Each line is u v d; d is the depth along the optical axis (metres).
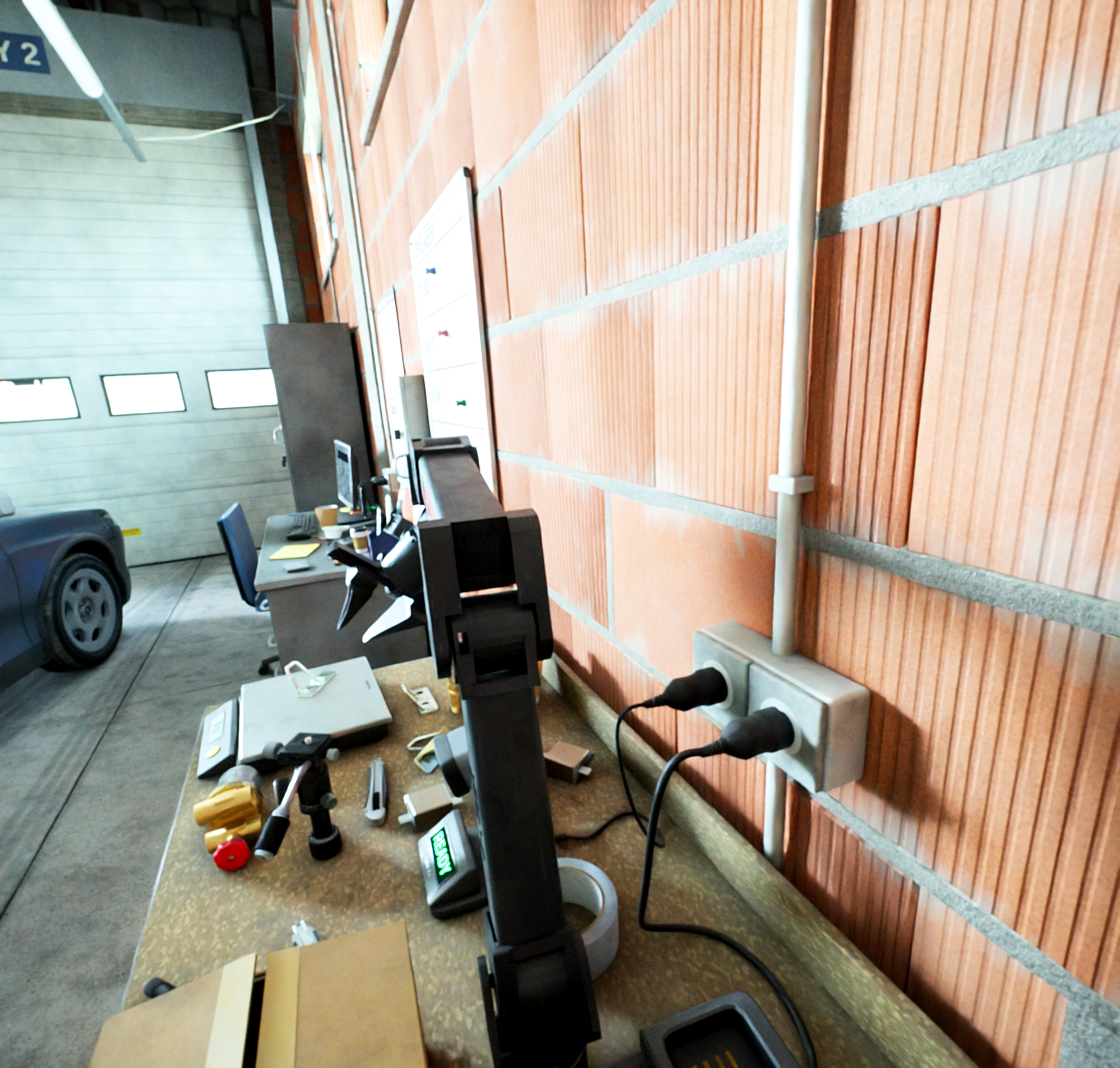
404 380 1.876
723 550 0.640
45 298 4.835
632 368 0.747
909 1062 0.458
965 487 0.393
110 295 4.990
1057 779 0.370
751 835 0.680
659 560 0.764
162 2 4.876
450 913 0.625
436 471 0.539
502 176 1.039
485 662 0.426
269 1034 0.385
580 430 0.914
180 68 4.721
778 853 0.610
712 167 0.561
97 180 4.856
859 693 0.483
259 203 5.123
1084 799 0.358
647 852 0.496
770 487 0.523
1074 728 0.357
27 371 4.863
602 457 0.862
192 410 5.364
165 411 5.286
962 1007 0.459
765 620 0.596
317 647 2.338
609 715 0.880
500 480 1.336
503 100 0.981
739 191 0.534
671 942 0.587
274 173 5.355
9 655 2.723
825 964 0.528
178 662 3.359
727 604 0.649
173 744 2.550
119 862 1.905
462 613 0.417
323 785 0.698
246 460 5.585
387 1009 0.404
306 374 3.421
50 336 4.901
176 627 3.891
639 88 0.644
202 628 3.846
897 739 0.475
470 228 1.195
